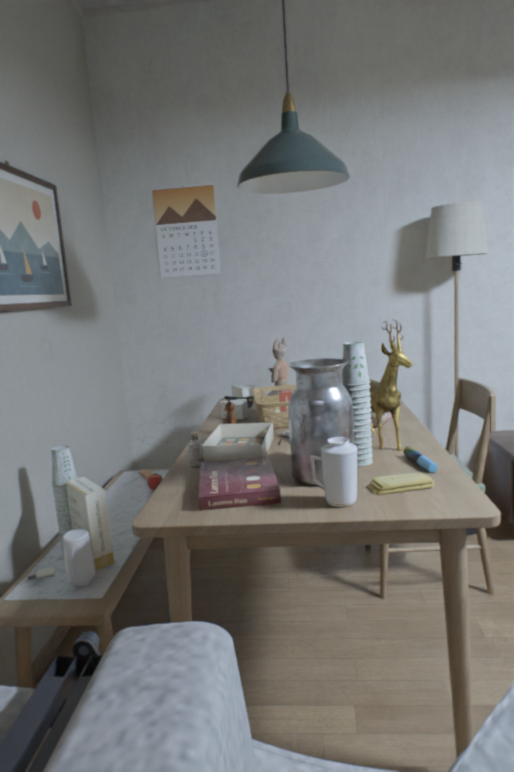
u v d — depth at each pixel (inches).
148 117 100.46
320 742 57.19
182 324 107.45
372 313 104.04
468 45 93.91
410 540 47.96
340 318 104.71
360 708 61.36
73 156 91.24
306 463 53.04
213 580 90.77
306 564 93.81
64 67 89.51
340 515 46.25
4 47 70.87
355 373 56.35
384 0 93.62
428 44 94.38
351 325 104.80
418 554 94.49
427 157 97.90
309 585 87.19
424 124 96.89
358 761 54.61
